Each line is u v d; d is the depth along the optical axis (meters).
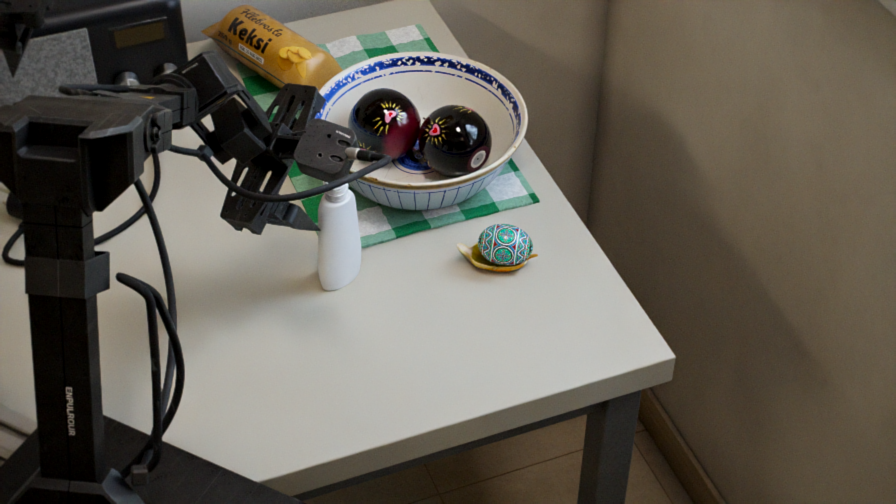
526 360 1.405
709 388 2.070
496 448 2.281
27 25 1.324
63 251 0.929
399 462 1.353
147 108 0.962
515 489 2.221
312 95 1.347
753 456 1.989
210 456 1.313
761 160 1.763
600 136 2.217
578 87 2.156
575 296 1.471
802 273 1.737
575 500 2.207
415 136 1.577
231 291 1.472
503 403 1.363
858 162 1.564
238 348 1.413
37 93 1.609
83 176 0.908
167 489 1.228
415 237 1.535
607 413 1.465
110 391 1.371
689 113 1.915
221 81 1.161
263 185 1.596
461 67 1.649
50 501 0.998
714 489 2.131
